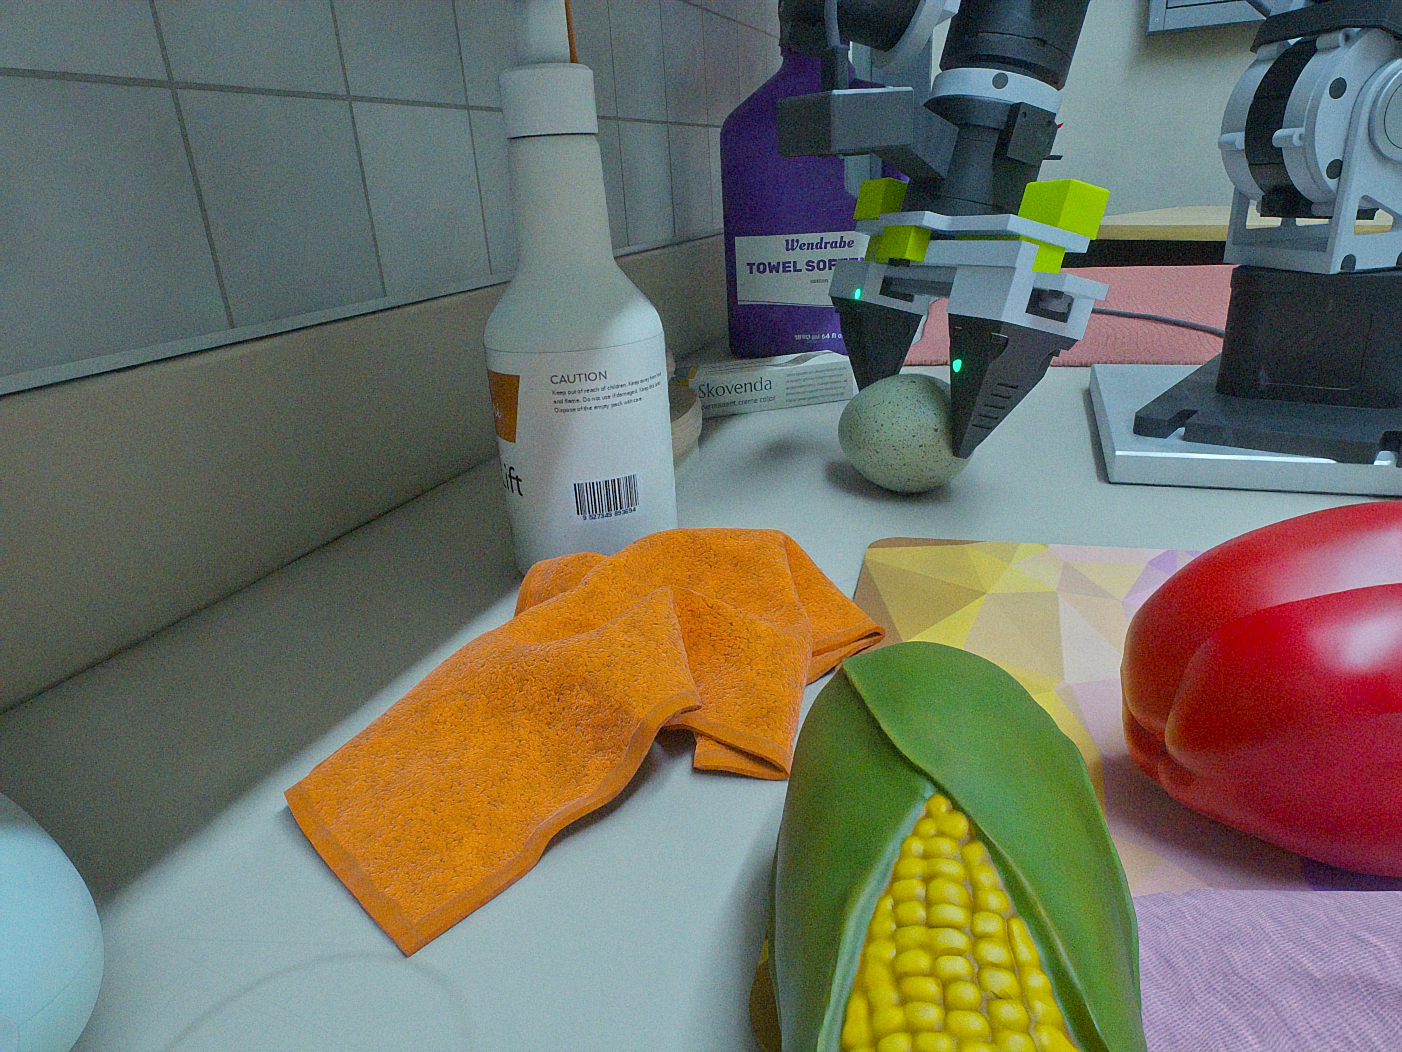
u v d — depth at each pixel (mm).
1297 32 426
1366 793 174
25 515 303
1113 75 2055
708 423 604
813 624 308
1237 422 439
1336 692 170
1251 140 448
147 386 340
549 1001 183
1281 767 179
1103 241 1600
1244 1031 152
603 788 230
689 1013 178
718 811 234
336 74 429
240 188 384
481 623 345
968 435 401
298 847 231
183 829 241
